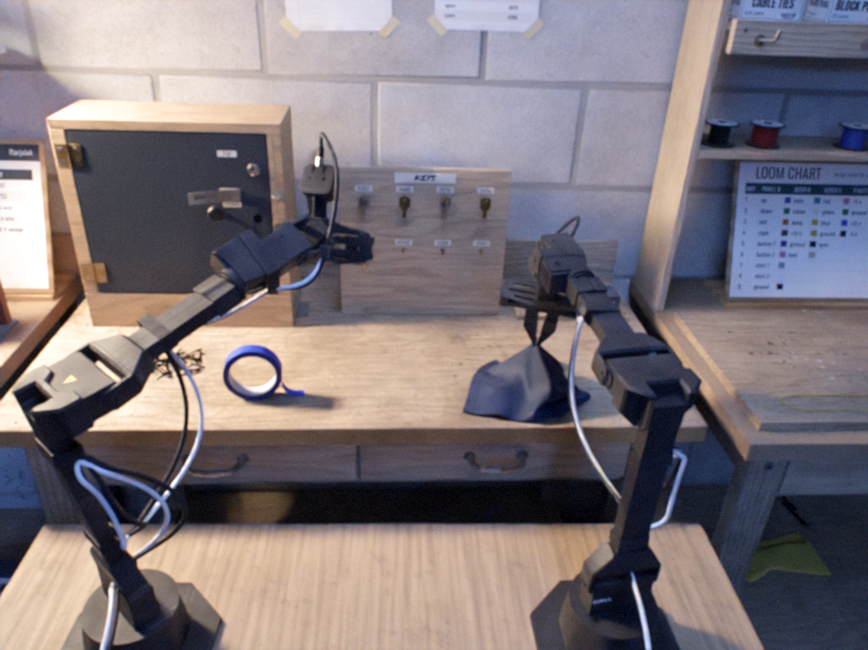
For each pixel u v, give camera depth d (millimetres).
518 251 1654
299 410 1192
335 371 1303
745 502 1277
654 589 1103
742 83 1515
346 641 1001
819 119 1564
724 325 1485
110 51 1408
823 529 1932
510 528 1206
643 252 1648
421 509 1939
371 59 1445
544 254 1029
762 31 1280
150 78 1437
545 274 1017
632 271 1719
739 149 1426
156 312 1406
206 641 982
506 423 1182
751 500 1275
